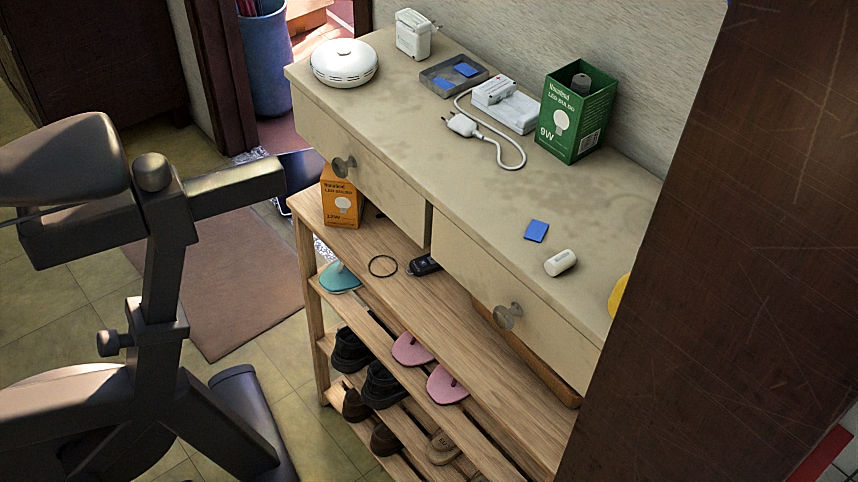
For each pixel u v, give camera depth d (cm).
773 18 28.0
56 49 211.8
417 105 108.0
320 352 168.3
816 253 31.2
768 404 37.6
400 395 152.7
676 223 36.9
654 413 45.8
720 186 33.7
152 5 223.1
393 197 104.6
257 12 237.7
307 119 115.8
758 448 39.7
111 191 88.8
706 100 32.1
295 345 197.7
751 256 34.1
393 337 161.6
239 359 193.9
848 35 26.0
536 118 103.6
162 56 235.7
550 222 92.3
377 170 104.6
